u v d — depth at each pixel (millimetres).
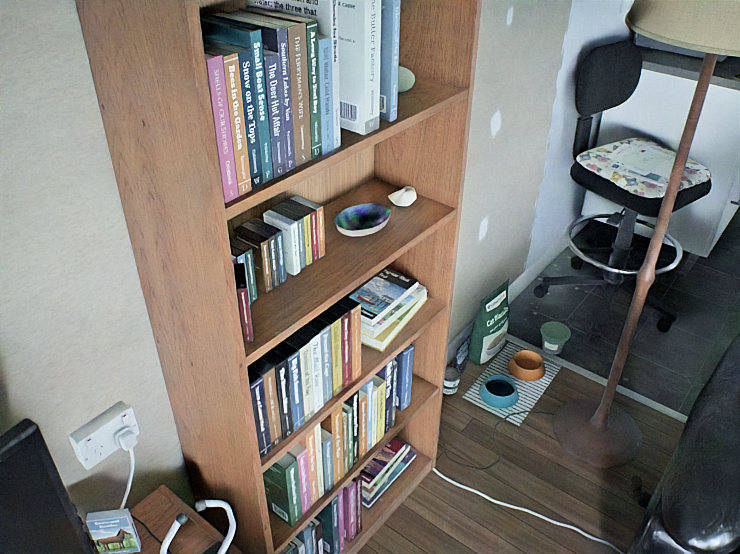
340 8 984
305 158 979
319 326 1205
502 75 1910
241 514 1299
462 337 2404
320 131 982
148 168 906
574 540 1799
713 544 1183
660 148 2405
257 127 875
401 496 1821
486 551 1772
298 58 889
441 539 1802
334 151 1018
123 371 1160
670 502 1254
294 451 1306
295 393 1197
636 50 2341
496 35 1792
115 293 1082
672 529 1227
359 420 1456
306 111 942
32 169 888
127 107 868
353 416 1426
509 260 2535
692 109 1471
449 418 2173
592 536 1809
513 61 1933
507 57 1893
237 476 1217
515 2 1809
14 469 749
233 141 848
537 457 2040
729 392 1440
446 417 2177
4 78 812
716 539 1183
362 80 1022
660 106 2560
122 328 1122
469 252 2195
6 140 844
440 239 1493
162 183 900
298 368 1173
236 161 865
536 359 2385
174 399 1242
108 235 1029
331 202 1437
